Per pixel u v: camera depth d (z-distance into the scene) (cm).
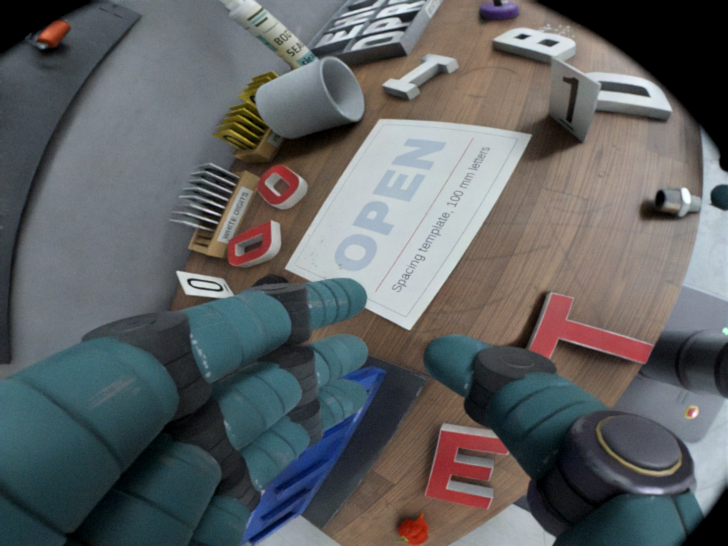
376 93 28.3
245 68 34.0
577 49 11.2
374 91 28.5
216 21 23.0
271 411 9.0
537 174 18.7
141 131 31.9
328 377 11.9
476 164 22.0
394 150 27.3
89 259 38.8
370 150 29.1
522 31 13.2
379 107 28.2
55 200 29.4
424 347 25.6
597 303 16.6
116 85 23.7
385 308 28.1
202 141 40.3
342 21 29.0
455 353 10.6
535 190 19.1
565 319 17.0
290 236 36.3
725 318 29.3
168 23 19.3
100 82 21.7
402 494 25.5
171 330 5.6
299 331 10.0
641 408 44.1
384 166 28.1
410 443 25.7
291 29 31.3
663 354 34.3
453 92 22.2
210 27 23.6
